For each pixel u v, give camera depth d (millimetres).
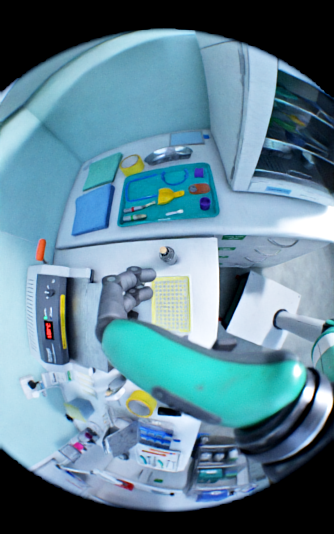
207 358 59
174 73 157
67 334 412
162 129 474
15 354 288
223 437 801
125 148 552
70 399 434
